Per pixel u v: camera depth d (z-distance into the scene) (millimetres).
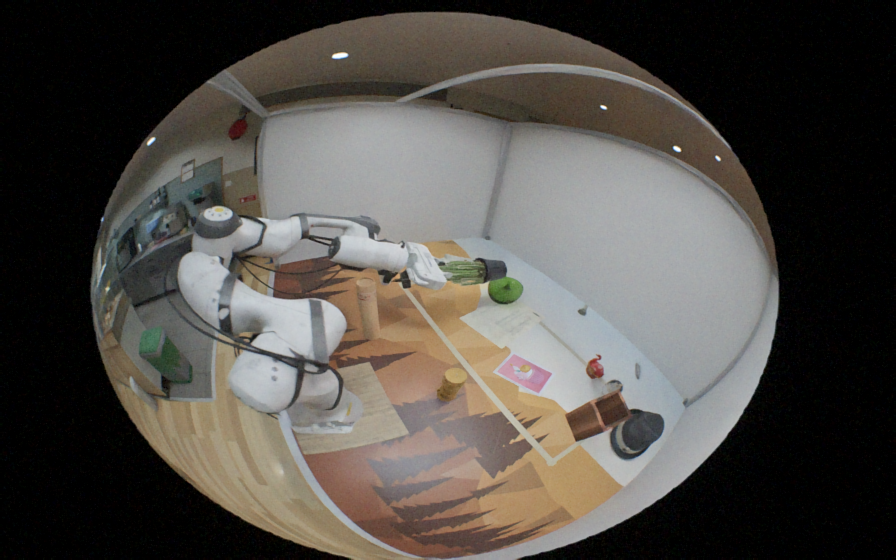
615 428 461
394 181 1082
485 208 1449
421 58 844
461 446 469
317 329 317
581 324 917
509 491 322
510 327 877
